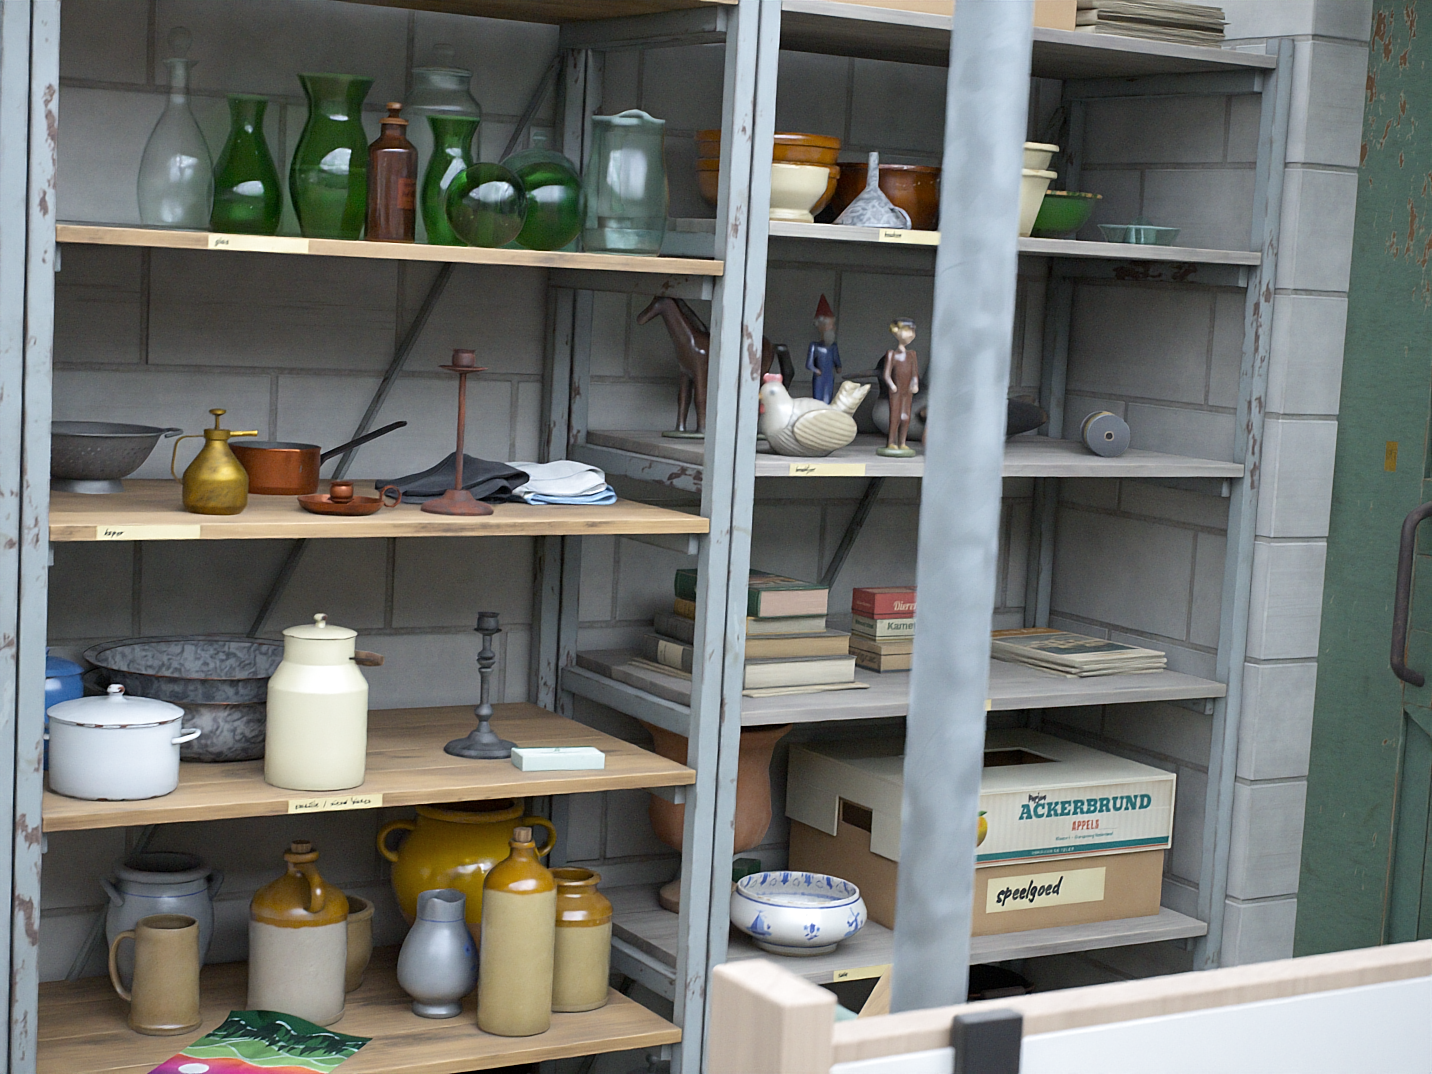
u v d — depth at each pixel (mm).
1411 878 3905
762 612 3670
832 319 3943
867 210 3688
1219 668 3990
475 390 3810
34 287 2896
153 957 3345
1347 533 3992
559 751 3434
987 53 1030
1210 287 4049
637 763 3490
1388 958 1160
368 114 3662
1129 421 4225
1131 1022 1070
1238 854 4008
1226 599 3974
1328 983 1135
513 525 3266
